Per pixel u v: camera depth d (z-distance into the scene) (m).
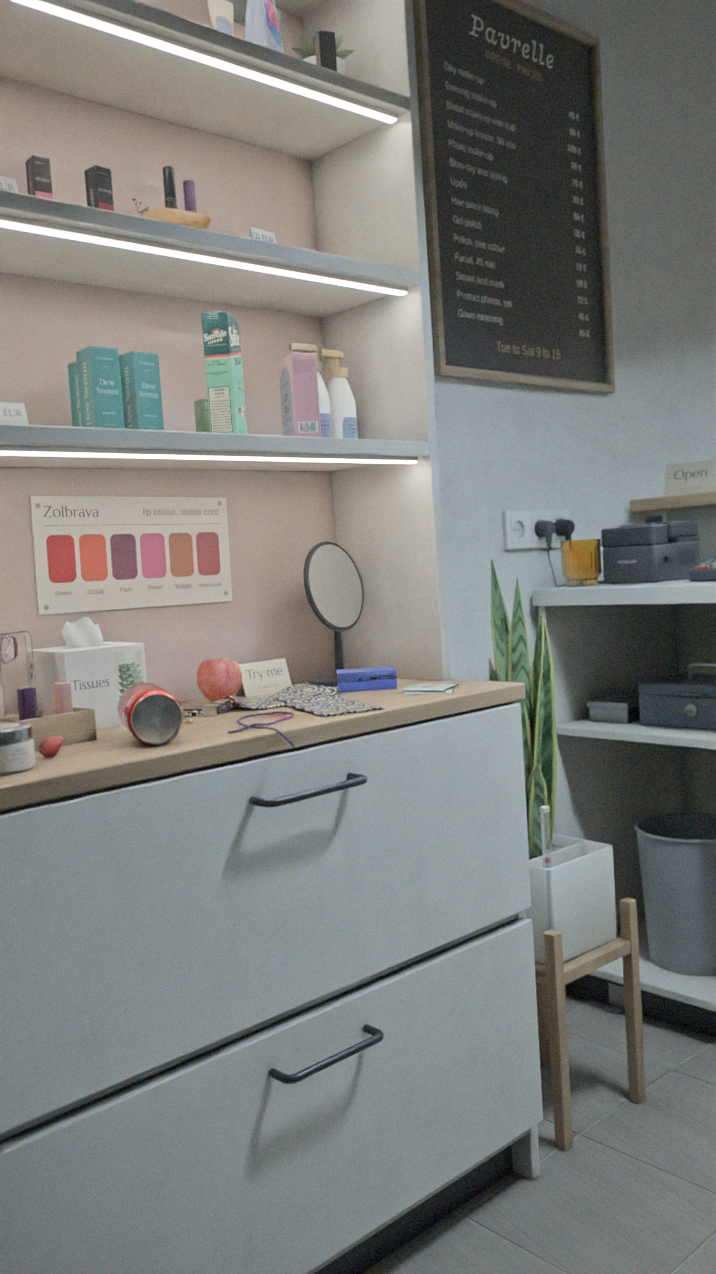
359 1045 1.359
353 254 1.797
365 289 1.695
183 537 1.675
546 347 2.320
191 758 1.227
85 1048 1.139
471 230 2.152
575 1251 1.517
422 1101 1.492
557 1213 1.606
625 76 2.531
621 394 2.530
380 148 1.728
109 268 1.490
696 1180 1.666
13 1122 1.085
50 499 1.523
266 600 1.791
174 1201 1.216
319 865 1.360
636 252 2.568
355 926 1.403
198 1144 1.238
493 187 2.197
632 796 2.519
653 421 2.624
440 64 2.087
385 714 1.436
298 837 1.336
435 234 2.061
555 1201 1.635
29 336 1.504
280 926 1.318
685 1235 1.537
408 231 1.699
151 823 1.192
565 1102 1.764
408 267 1.706
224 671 1.613
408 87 1.671
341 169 1.800
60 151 1.534
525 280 2.270
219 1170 1.258
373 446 1.624
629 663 2.507
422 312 1.695
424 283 1.697
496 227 2.204
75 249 1.395
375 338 1.777
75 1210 1.133
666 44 2.650
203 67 1.484
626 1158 1.737
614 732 2.197
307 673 1.853
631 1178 1.682
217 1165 1.256
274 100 1.603
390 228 1.728
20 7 1.301
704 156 2.777
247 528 1.763
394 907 1.452
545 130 2.312
